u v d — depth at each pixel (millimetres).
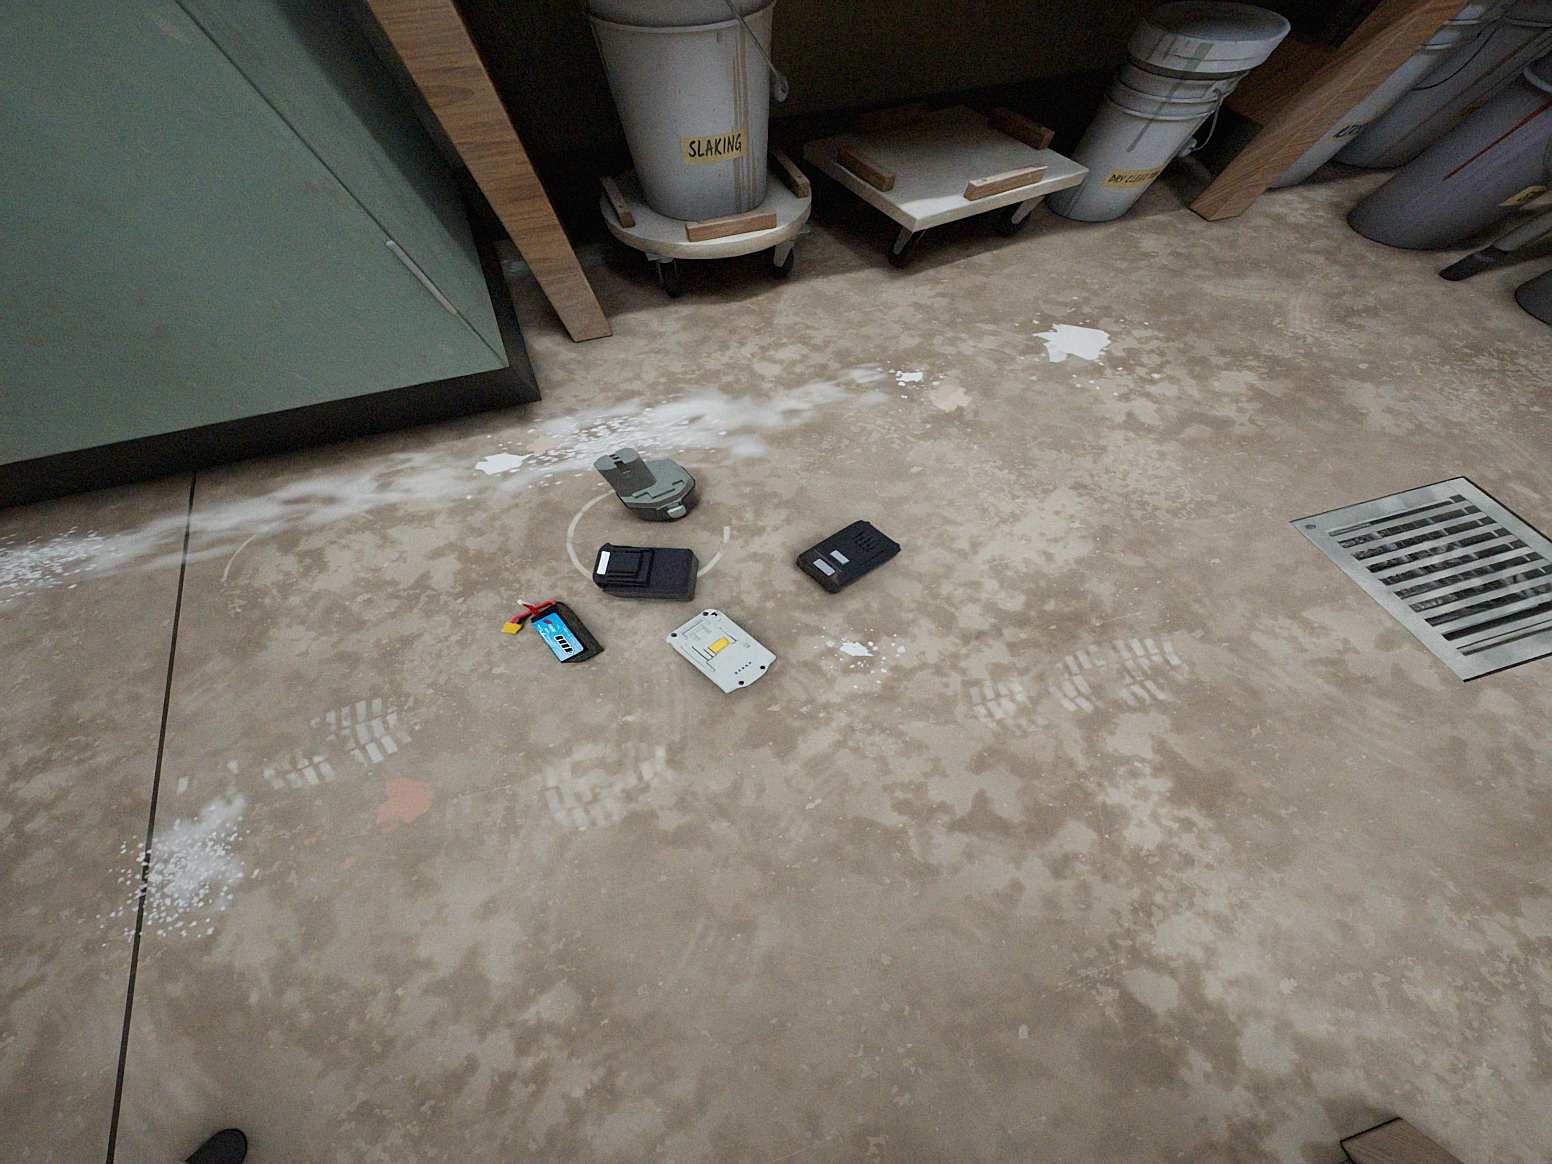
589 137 568
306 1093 283
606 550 368
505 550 442
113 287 272
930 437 491
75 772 364
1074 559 427
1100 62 634
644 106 409
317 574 435
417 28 285
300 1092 283
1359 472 462
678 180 469
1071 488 460
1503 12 498
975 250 628
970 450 483
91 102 201
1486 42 510
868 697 377
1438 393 504
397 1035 293
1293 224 639
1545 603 429
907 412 507
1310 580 413
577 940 312
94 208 235
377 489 476
